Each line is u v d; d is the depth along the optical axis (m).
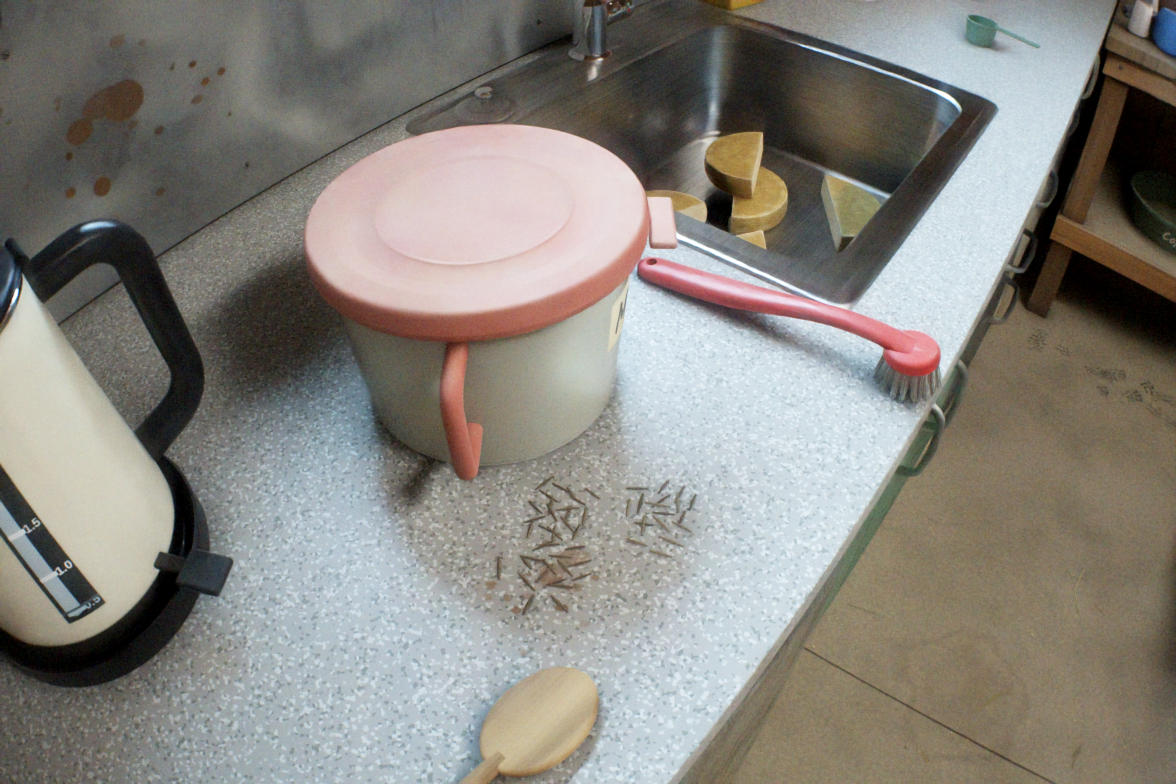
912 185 0.750
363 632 0.423
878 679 1.299
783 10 1.117
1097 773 1.104
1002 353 1.896
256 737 0.372
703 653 0.415
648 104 1.017
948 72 0.978
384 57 0.793
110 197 0.606
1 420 0.296
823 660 1.338
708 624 0.428
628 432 0.529
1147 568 1.410
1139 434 1.685
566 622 0.430
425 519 0.479
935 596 1.415
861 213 0.967
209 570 0.401
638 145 1.036
